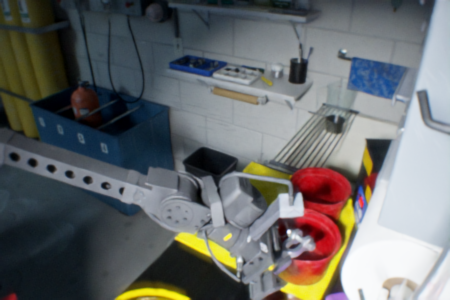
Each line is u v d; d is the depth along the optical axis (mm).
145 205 526
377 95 1457
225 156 2222
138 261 2013
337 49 1554
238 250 570
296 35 1591
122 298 741
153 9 1865
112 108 2624
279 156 1276
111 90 2565
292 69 1610
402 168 243
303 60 1644
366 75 1447
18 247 2093
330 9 1488
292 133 1897
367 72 1439
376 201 386
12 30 2490
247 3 1605
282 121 1897
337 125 1365
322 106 1621
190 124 2302
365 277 339
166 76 2226
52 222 2287
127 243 2132
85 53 2579
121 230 2227
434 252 284
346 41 1515
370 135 1554
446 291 293
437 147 223
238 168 2243
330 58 1592
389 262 314
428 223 250
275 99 1857
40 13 2342
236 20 1770
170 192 516
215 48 1919
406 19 1338
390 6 1349
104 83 2615
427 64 204
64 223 2279
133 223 2281
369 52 1481
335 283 797
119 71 2457
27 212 2369
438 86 206
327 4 1485
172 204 508
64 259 2020
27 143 478
